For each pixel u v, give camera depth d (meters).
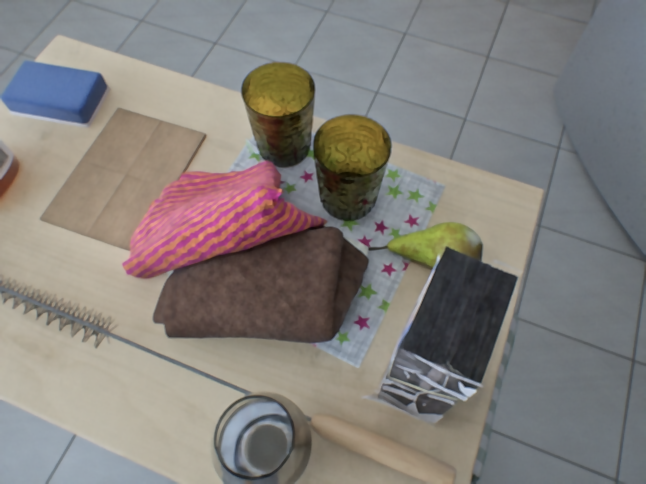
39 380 0.506
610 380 1.403
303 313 0.463
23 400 0.497
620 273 1.548
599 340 1.454
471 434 0.484
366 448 0.446
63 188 0.603
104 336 0.509
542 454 1.317
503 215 0.593
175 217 0.514
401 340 0.378
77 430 0.485
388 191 0.606
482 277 0.365
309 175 0.616
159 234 0.514
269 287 0.480
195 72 1.915
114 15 2.050
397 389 0.440
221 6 2.076
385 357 0.517
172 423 0.488
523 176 1.706
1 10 2.062
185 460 0.473
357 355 0.517
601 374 1.410
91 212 0.588
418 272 0.560
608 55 1.482
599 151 1.589
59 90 0.637
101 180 0.608
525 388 1.392
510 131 1.792
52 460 1.307
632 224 1.536
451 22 2.038
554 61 1.944
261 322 0.472
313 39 1.993
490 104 1.847
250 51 1.962
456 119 1.815
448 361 0.339
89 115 0.643
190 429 0.486
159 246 0.491
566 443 1.329
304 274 0.486
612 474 1.296
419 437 0.483
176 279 0.506
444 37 2.000
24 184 0.610
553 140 1.775
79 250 0.571
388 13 2.060
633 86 1.399
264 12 2.061
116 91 0.676
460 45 1.980
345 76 1.906
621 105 1.458
